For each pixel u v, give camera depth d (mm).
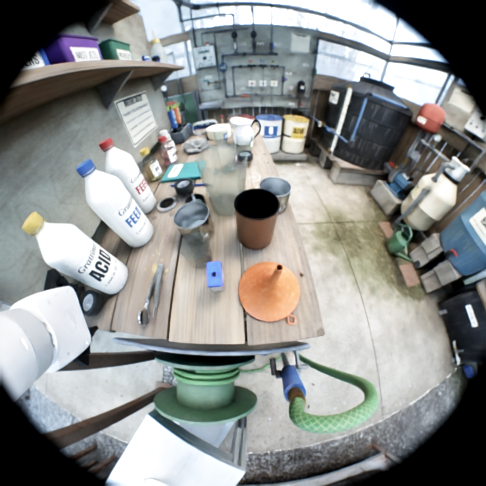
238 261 328
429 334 691
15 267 131
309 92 1565
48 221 211
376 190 1554
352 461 330
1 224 106
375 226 1375
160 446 197
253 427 598
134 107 468
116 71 208
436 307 792
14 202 129
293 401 119
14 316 53
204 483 136
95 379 719
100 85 260
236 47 1072
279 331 245
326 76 1355
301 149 2025
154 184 524
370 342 804
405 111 811
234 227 380
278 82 1494
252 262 324
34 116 125
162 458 175
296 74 1374
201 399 310
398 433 346
